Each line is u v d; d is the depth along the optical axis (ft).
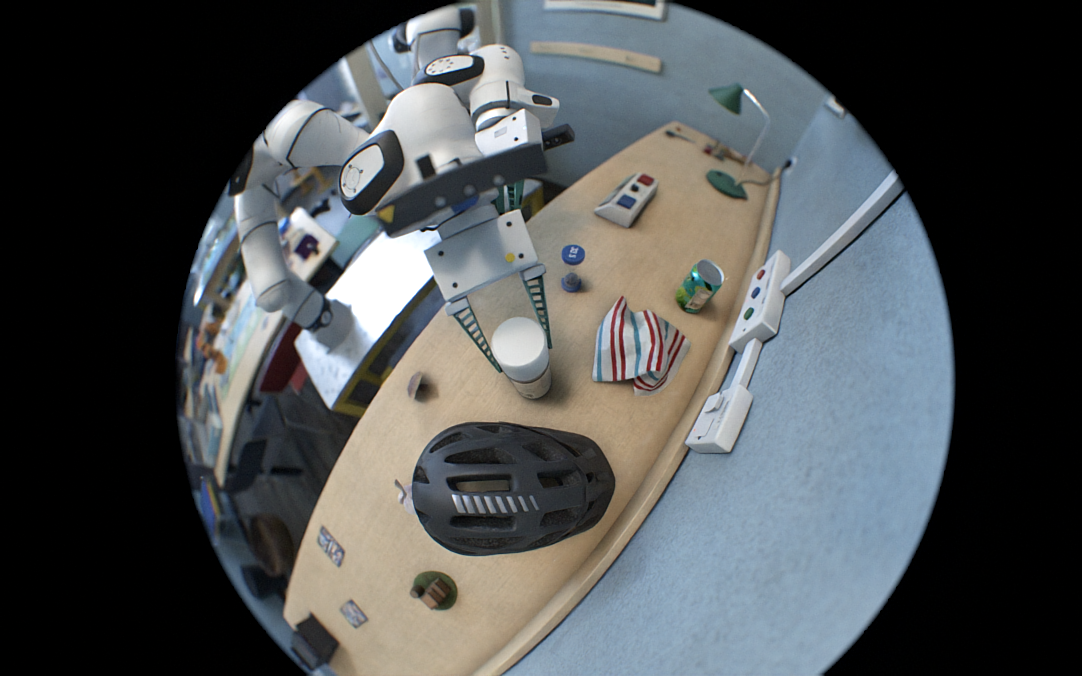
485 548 0.961
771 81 1.143
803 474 0.500
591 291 1.785
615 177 2.130
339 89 3.451
